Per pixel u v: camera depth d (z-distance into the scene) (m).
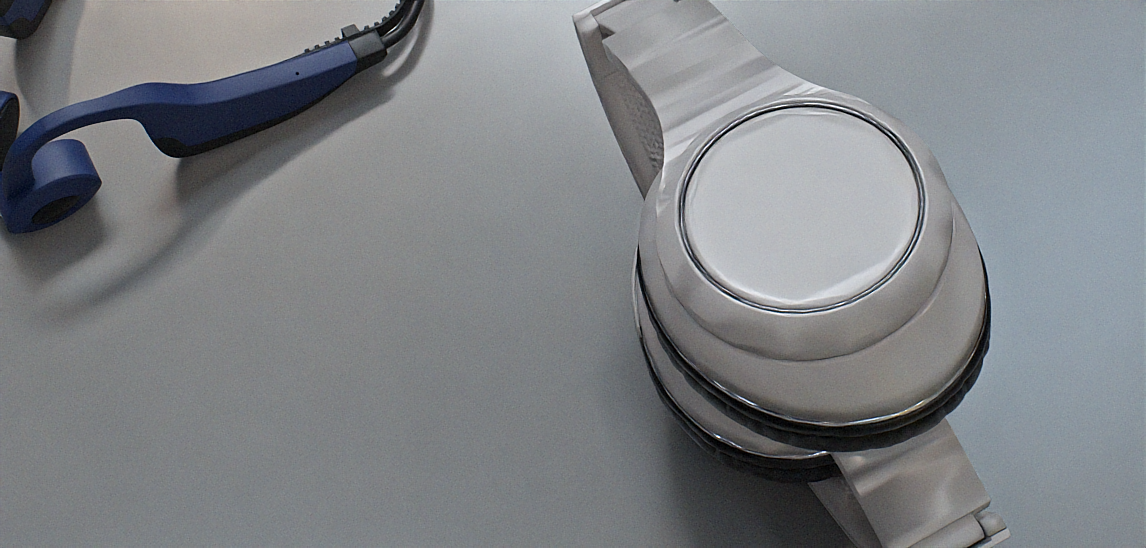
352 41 0.800
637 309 0.719
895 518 0.671
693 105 0.667
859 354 0.634
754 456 0.701
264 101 0.791
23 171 0.768
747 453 0.701
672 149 0.659
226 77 0.788
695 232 0.641
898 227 0.637
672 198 0.647
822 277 0.632
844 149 0.649
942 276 0.643
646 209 0.669
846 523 0.712
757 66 0.671
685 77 0.674
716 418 0.696
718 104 0.665
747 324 0.629
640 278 0.673
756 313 0.628
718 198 0.646
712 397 0.661
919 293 0.632
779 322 0.627
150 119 0.773
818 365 0.634
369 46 0.799
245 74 0.789
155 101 0.770
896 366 0.637
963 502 0.674
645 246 0.662
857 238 0.636
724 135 0.655
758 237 0.639
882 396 0.638
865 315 0.627
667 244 0.643
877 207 0.640
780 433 0.654
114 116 0.765
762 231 0.640
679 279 0.639
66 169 0.779
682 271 0.638
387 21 0.807
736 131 0.655
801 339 0.627
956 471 0.674
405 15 0.808
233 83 0.787
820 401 0.639
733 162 0.650
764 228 0.640
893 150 0.648
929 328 0.639
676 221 0.642
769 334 0.628
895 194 0.641
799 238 0.638
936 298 0.640
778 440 0.658
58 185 0.778
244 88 0.787
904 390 0.639
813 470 0.704
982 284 0.652
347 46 0.799
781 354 0.631
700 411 0.698
